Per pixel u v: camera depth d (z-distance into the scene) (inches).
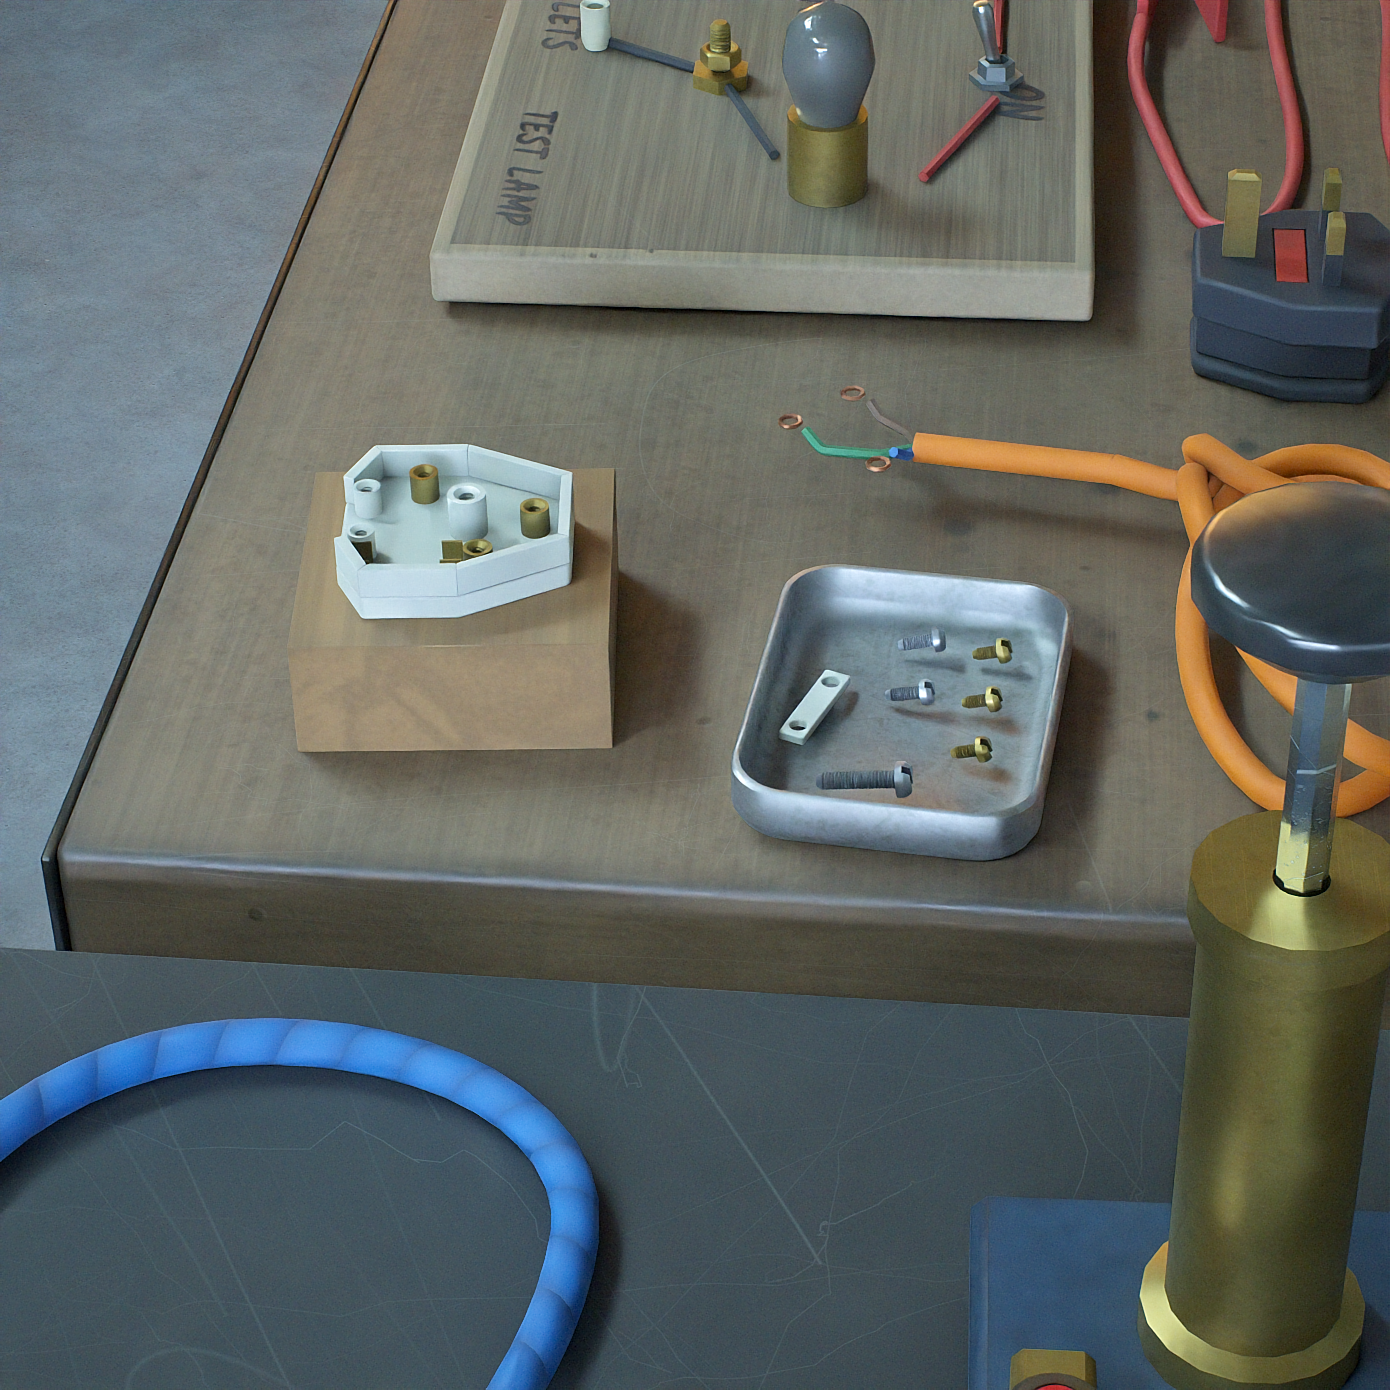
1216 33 39.57
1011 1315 23.28
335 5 121.94
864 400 33.56
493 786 28.78
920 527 31.77
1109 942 27.55
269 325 34.92
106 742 29.36
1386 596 18.92
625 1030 26.33
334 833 28.31
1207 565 19.28
